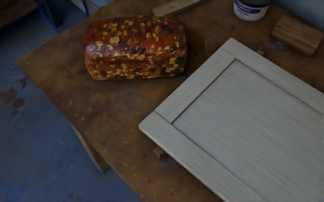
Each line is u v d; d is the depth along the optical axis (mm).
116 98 717
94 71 696
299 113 664
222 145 621
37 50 794
